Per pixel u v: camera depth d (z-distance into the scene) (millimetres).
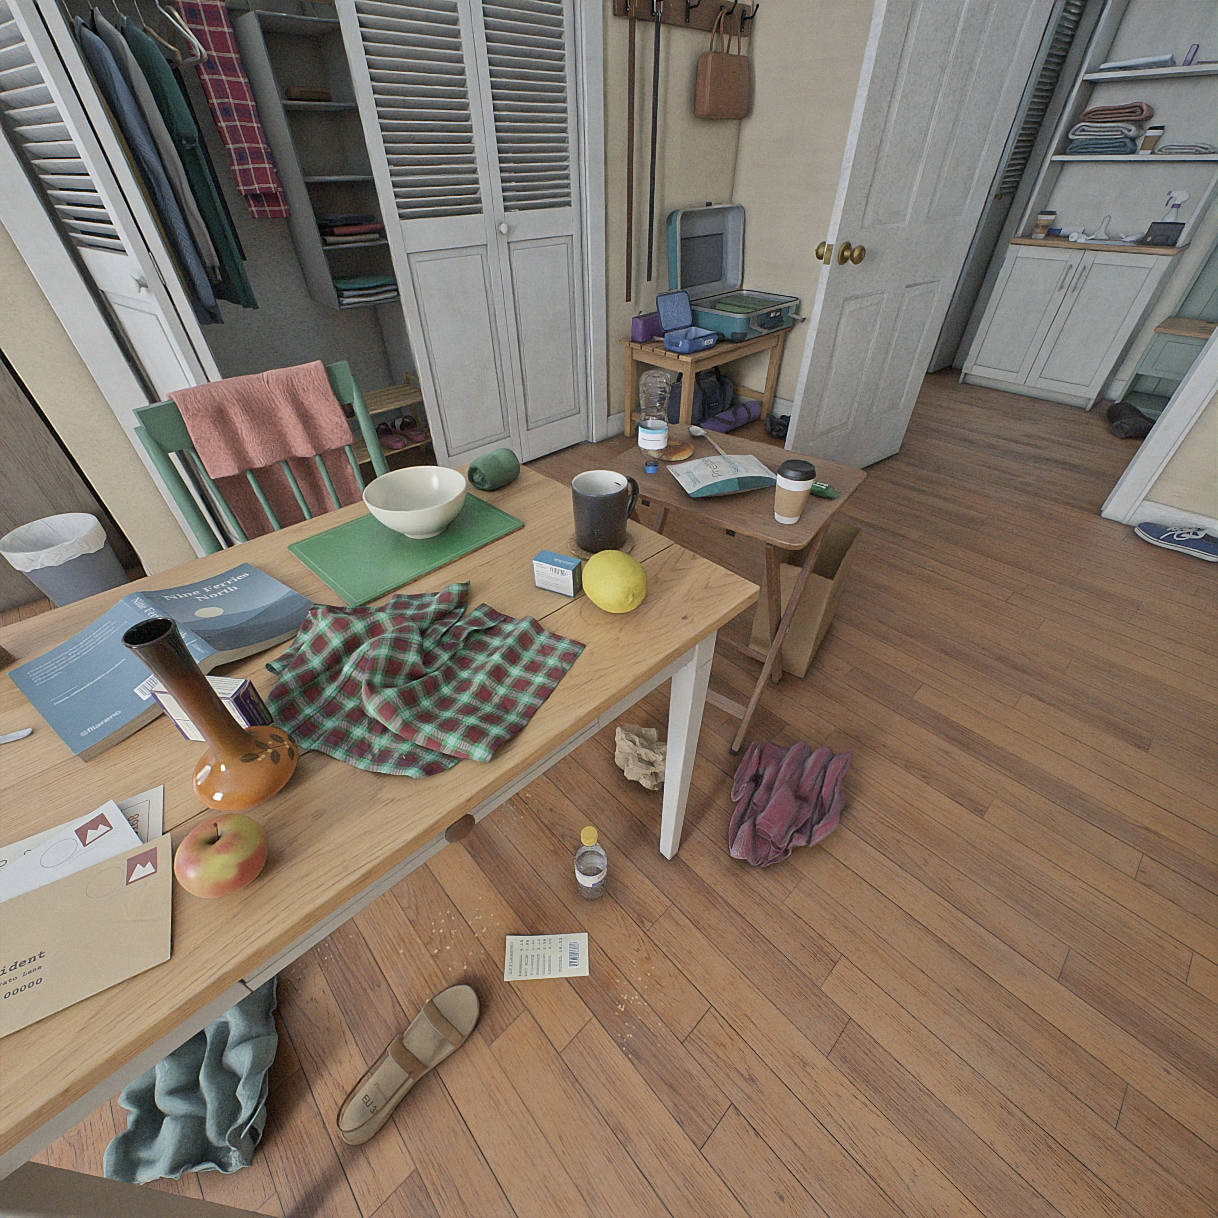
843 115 2362
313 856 465
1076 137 2856
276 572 786
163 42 1574
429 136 1850
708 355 2539
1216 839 1235
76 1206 470
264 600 718
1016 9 1733
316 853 467
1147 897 1141
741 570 2050
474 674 614
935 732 1470
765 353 3105
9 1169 400
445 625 662
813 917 1119
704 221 2763
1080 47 2876
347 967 1059
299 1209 816
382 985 1035
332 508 1251
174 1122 823
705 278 2899
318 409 1105
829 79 2341
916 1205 812
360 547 822
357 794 510
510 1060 947
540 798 1333
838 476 1171
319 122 2092
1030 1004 1001
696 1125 881
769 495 1110
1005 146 3060
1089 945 1074
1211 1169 837
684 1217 805
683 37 2269
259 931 420
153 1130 865
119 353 1543
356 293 2191
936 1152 855
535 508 920
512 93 1957
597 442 2977
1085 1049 950
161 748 552
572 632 680
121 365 1557
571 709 585
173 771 532
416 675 601
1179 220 2888
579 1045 962
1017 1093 907
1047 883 1165
